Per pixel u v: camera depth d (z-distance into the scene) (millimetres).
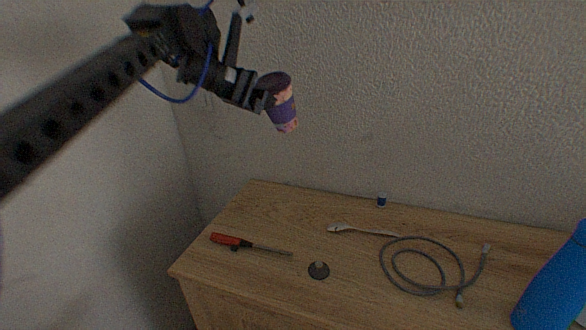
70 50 673
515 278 609
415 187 818
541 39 561
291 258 687
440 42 623
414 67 665
